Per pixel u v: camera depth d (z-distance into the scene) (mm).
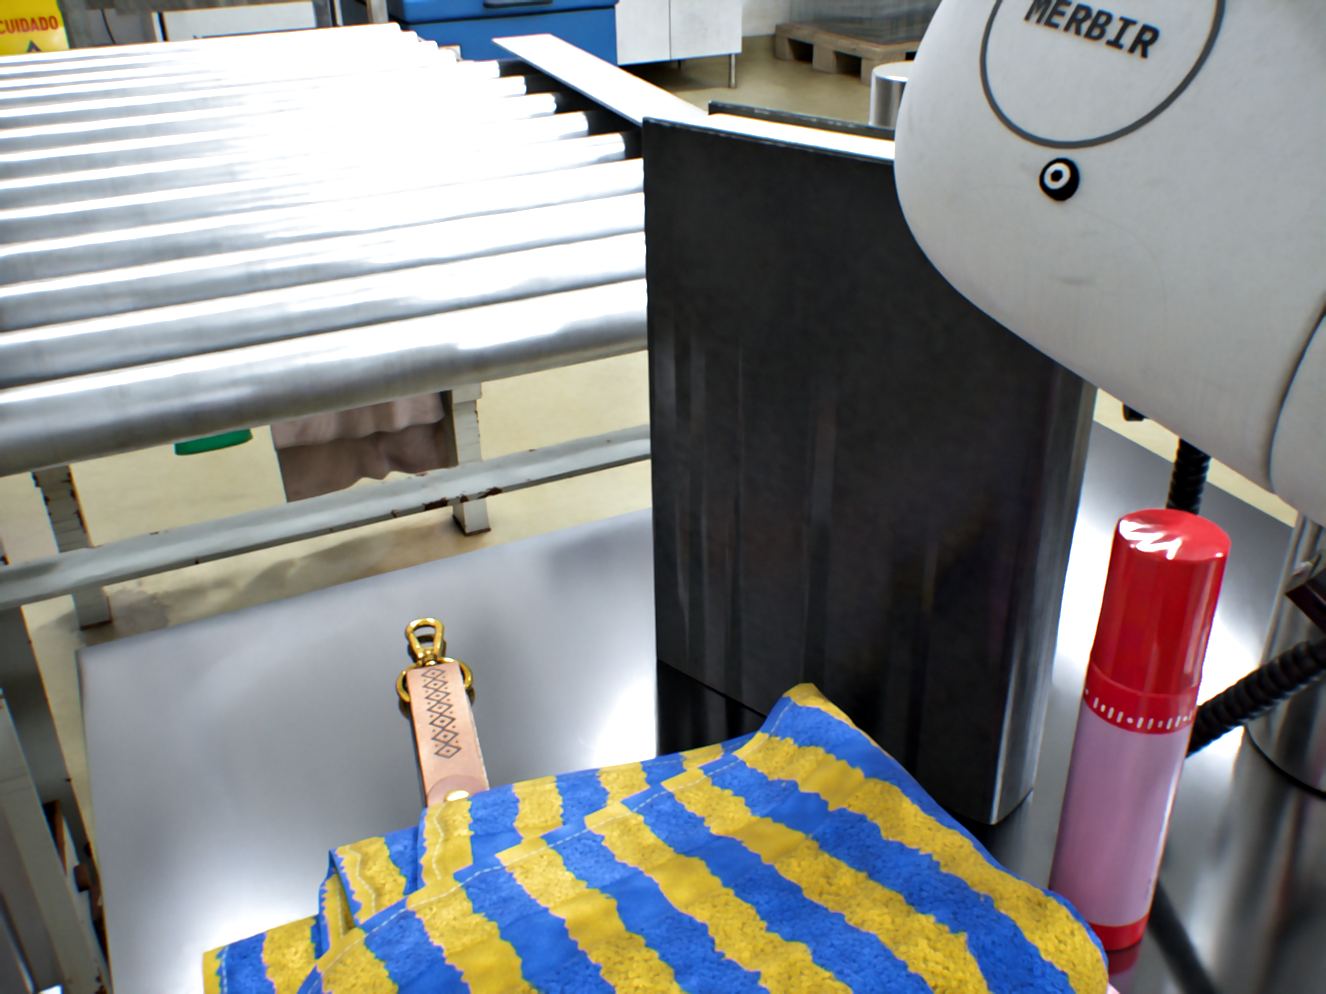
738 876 329
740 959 299
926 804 340
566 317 669
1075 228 163
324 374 621
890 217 358
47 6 3938
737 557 455
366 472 1956
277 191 859
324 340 628
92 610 1751
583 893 331
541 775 451
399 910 343
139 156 943
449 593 557
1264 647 453
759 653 466
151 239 770
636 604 547
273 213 801
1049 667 413
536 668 507
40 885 682
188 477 2155
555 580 565
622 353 696
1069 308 171
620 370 2534
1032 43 164
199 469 2181
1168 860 409
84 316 697
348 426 1823
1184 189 154
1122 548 323
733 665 479
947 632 402
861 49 5052
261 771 455
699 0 4799
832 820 341
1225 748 457
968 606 392
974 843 324
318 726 477
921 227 188
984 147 170
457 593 557
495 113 1048
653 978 296
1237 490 2049
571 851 357
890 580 410
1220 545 319
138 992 370
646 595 553
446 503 731
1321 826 422
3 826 426
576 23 2828
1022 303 177
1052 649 410
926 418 376
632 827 365
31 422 571
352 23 3121
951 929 292
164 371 598
